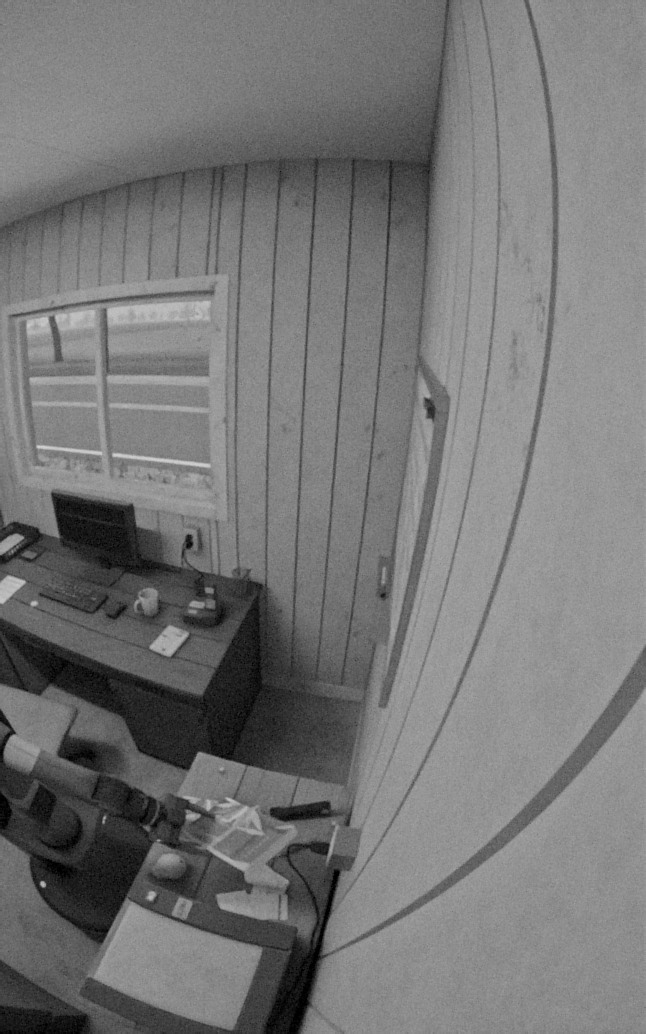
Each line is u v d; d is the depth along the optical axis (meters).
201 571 2.068
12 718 1.316
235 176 1.320
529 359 0.203
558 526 0.150
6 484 2.193
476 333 0.364
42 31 0.264
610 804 0.065
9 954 0.487
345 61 0.565
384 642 0.949
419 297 1.391
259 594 2.044
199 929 0.495
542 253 0.172
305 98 0.765
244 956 0.444
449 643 0.325
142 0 0.275
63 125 0.714
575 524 0.134
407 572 0.755
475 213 0.356
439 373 0.689
